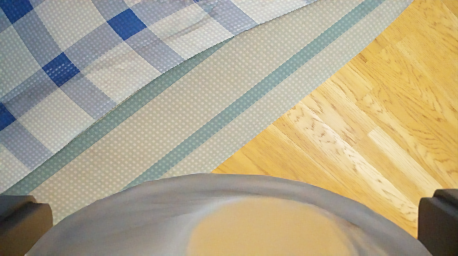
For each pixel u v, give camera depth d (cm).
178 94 26.0
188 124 26.3
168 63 25.5
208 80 26.3
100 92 24.9
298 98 27.9
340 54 28.0
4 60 23.7
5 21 23.5
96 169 25.5
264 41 26.8
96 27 24.5
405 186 135.7
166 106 25.9
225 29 26.0
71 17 24.1
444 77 134.4
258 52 26.8
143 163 26.0
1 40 23.5
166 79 25.7
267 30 26.7
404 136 133.7
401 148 133.9
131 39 24.9
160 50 25.3
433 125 135.4
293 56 27.3
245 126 27.1
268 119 27.5
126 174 25.9
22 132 24.2
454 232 7.8
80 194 25.4
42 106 24.3
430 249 8.8
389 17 28.5
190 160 26.6
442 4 131.5
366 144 131.2
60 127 24.6
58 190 25.1
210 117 26.6
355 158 130.9
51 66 24.2
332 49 27.8
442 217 8.3
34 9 23.7
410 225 137.6
